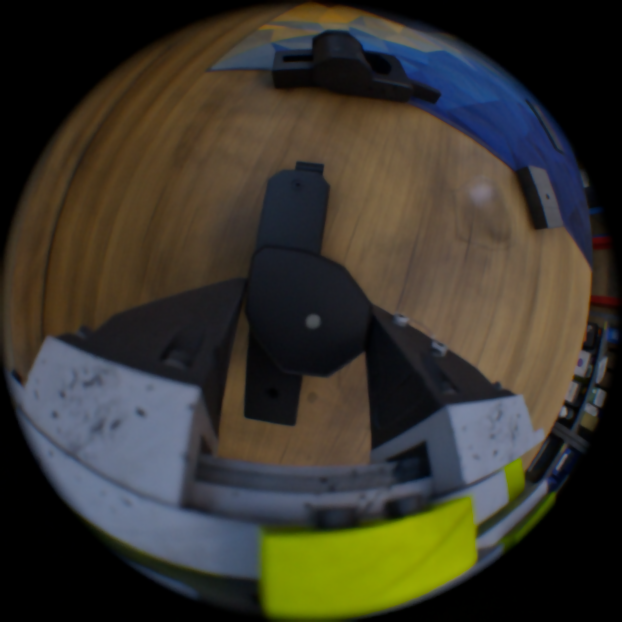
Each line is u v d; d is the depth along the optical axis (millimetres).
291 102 127
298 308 81
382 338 81
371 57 102
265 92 126
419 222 136
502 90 111
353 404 147
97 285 141
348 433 150
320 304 81
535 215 126
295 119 129
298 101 127
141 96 121
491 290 140
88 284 141
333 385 146
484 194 133
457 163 131
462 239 137
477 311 141
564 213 128
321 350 82
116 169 131
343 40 78
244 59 118
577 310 140
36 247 110
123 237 138
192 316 57
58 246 137
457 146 129
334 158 133
